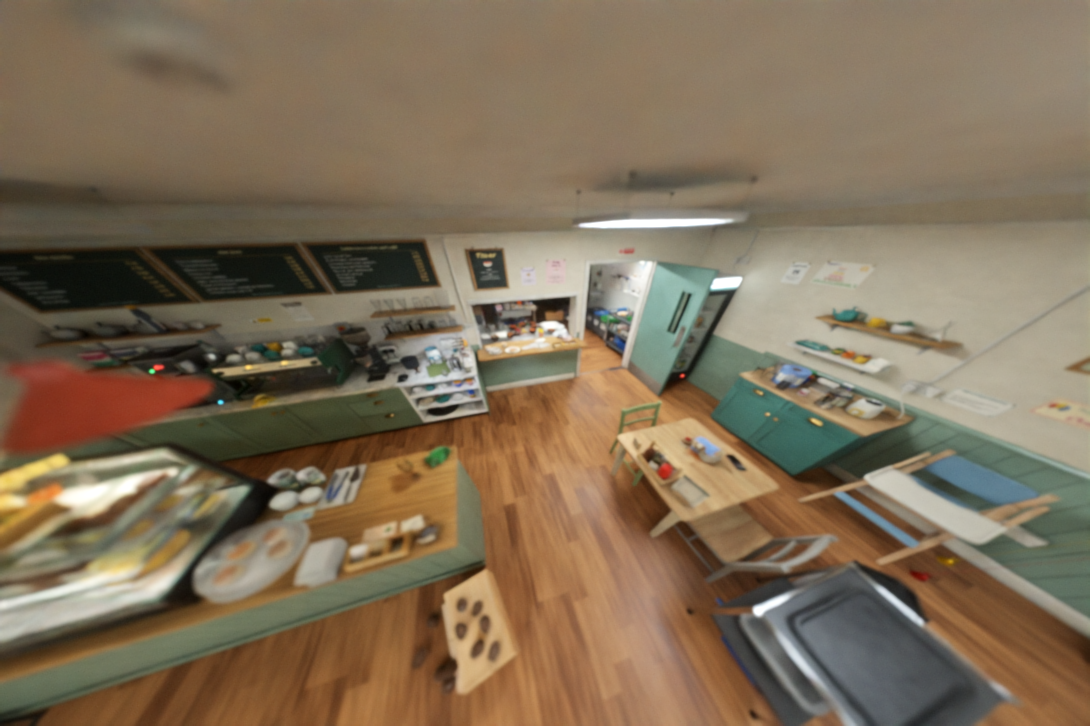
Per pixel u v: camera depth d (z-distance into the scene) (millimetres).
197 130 476
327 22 241
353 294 2128
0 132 467
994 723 1079
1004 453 1396
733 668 1227
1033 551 1387
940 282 1451
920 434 1664
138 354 1906
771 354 2403
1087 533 1239
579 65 311
